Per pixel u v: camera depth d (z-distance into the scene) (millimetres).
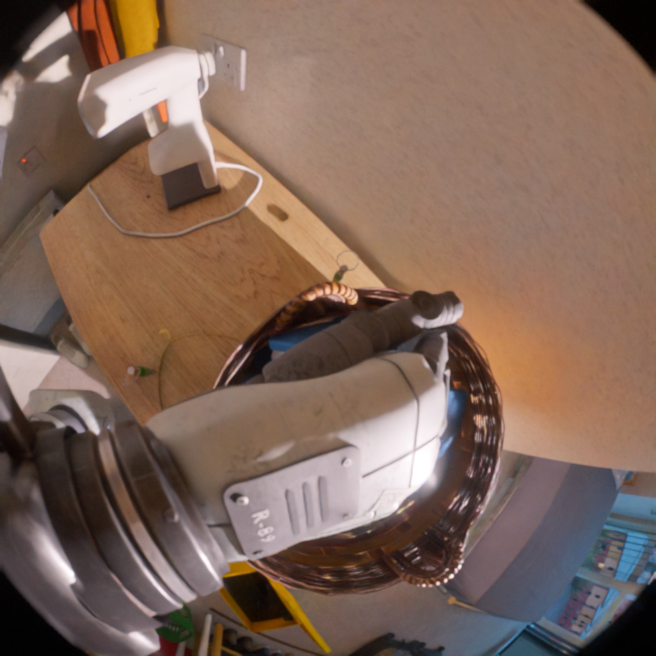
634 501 1079
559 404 322
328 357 86
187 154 304
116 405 513
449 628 1054
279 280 413
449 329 278
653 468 169
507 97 134
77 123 435
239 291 396
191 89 218
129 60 143
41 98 241
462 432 329
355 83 221
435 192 272
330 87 244
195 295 379
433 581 170
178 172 395
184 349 362
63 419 296
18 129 242
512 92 127
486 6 74
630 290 146
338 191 394
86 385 965
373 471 77
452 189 252
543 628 916
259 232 420
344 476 70
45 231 319
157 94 186
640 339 155
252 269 407
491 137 175
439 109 189
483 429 284
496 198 219
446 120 194
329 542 292
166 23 243
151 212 383
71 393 346
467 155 208
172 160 298
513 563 738
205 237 398
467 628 1071
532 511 899
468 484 270
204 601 845
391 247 405
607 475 1007
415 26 127
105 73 134
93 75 130
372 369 85
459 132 195
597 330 204
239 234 412
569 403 301
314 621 941
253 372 373
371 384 81
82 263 337
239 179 431
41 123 309
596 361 224
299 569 204
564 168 142
